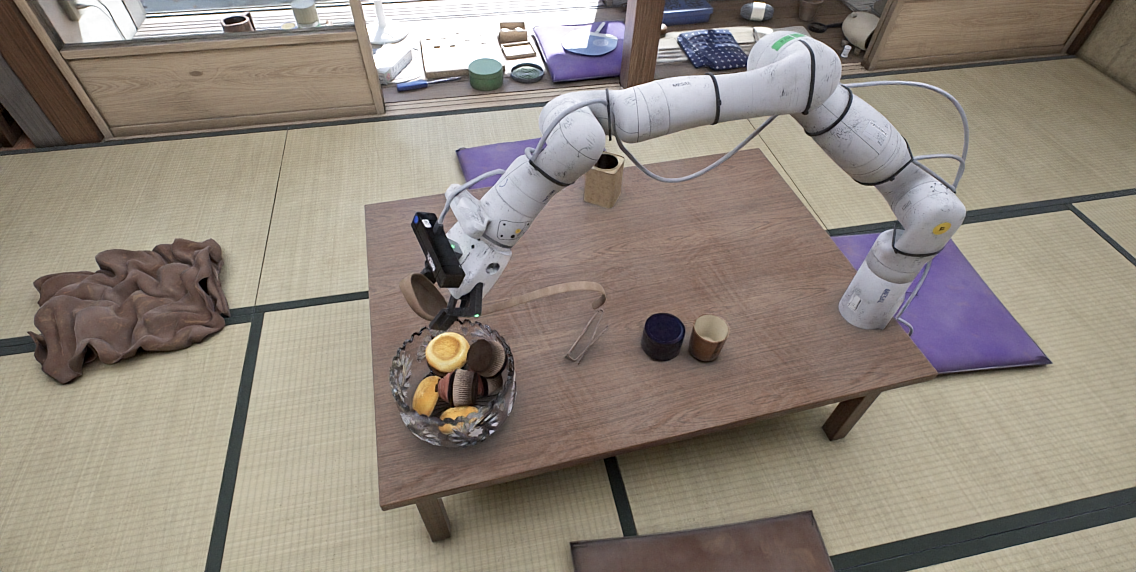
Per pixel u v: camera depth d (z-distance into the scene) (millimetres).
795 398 1083
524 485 1298
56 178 1957
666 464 1338
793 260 1321
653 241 1352
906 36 2488
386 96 2340
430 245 780
